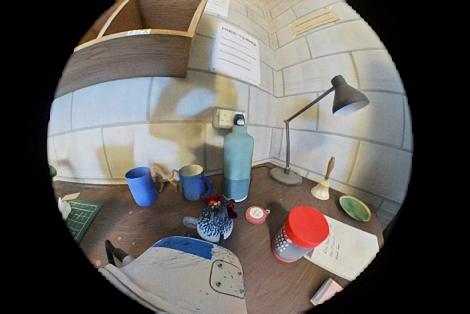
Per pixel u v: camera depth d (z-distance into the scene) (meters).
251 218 0.174
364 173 0.131
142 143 0.245
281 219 0.171
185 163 0.343
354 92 0.088
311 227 0.070
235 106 0.404
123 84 0.156
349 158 0.205
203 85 0.315
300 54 0.315
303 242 0.056
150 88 0.220
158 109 0.254
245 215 0.197
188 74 0.275
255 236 0.136
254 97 0.448
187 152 0.340
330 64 0.197
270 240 0.121
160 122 0.269
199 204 0.226
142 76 0.184
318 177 0.342
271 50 0.449
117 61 0.072
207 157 0.386
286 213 0.187
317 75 0.282
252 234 0.141
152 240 0.087
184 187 0.223
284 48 0.386
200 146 0.362
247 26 0.314
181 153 0.328
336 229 0.078
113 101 0.150
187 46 0.123
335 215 0.119
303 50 0.287
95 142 0.125
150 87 0.219
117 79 0.132
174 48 0.119
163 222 0.140
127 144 0.212
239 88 0.395
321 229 0.060
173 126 0.295
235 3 0.204
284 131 0.537
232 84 0.373
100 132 0.136
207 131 0.365
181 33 0.087
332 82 0.154
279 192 0.283
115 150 0.185
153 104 0.240
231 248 0.111
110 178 0.173
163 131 0.280
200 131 0.351
